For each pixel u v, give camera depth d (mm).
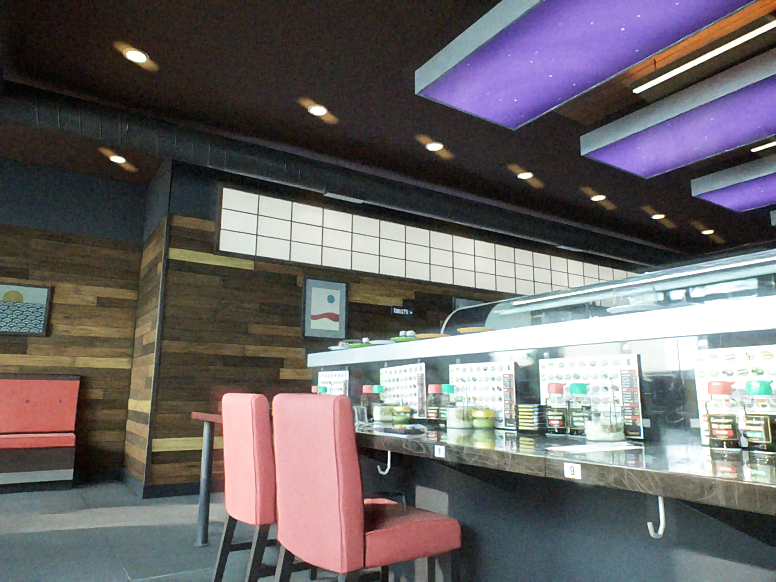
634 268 8523
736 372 1245
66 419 5062
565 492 1608
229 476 2219
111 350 5469
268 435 2093
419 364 2251
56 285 5297
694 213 6607
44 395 5011
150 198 5663
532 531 1694
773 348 1188
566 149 4915
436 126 4513
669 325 1377
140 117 4126
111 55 3599
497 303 2625
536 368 1746
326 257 5523
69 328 5305
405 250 6059
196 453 4628
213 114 4351
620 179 5587
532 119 3777
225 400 2283
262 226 5197
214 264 4951
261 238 5173
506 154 5028
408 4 3102
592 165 5252
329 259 5538
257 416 2082
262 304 5137
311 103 4172
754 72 3315
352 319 5641
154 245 5200
